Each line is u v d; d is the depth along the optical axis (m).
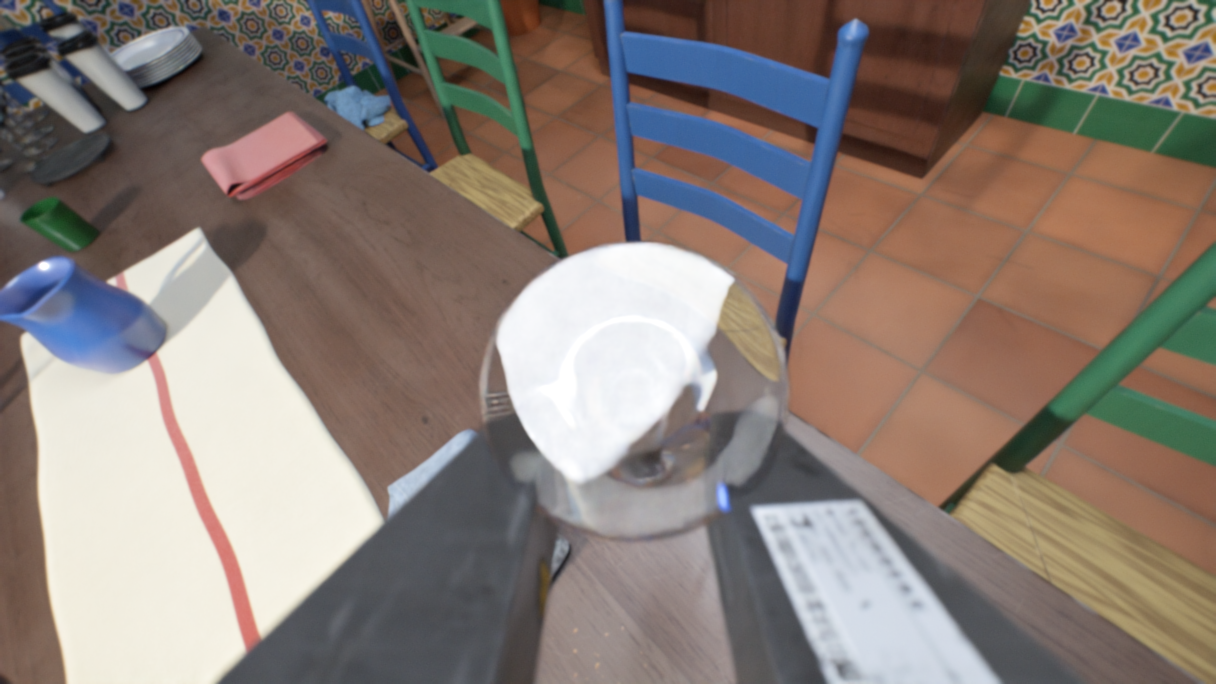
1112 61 1.455
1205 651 0.548
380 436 0.561
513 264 0.684
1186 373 1.140
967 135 1.724
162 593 0.501
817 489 0.086
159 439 0.622
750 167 0.745
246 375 0.657
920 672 0.057
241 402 0.631
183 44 1.412
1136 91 1.461
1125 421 0.554
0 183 1.197
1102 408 0.560
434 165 1.779
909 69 1.428
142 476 0.593
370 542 0.079
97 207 1.025
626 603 0.416
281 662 0.062
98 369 0.683
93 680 0.463
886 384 1.262
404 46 2.816
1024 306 1.313
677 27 1.914
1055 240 1.412
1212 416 1.080
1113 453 1.075
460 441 0.509
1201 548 0.953
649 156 2.003
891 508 0.419
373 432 0.566
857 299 1.425
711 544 0.103
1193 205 1.392
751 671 0.070
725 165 1.880
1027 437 0.630
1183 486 1.016
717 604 0.403
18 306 0.642
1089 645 0.346
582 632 0.410
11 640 0.503
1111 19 1.401
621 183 0.944
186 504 0.558
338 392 0.611
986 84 1.607
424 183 0.843
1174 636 0.560
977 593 0.067
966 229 1.493
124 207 1.002
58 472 0.622
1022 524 0.649
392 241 0.766
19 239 1.009
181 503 0.560
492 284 0.669
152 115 1.264
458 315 0.647
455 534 0.080
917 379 1.254
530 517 0.082
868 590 0.067
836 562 0.072
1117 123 1.536
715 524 0.096
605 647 0.401
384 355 0.632
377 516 0.504
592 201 1.907
